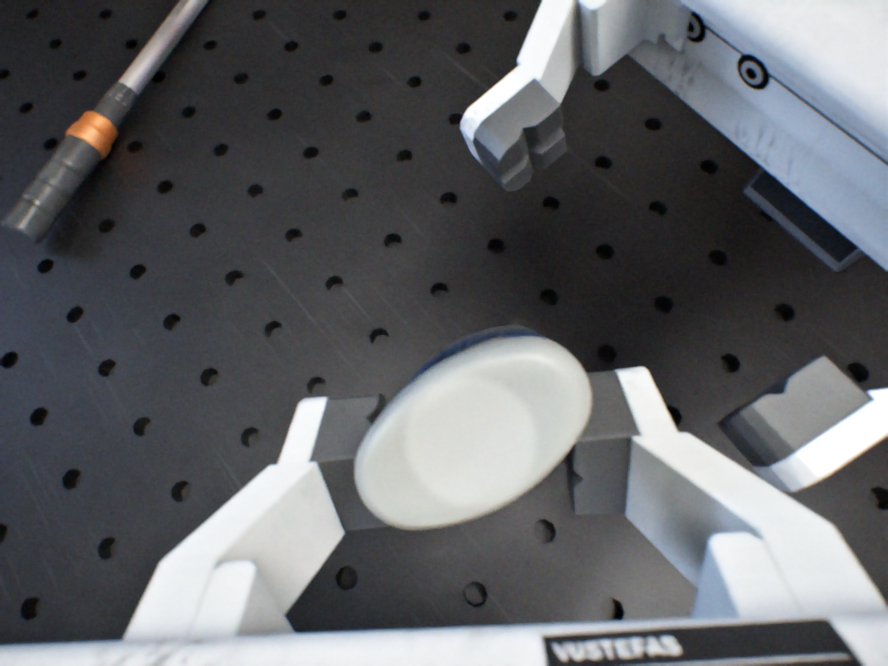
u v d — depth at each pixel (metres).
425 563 0.300
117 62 0.460
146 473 0.331
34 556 0.319
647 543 0.295
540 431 0.064
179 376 0.352
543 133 0.117
